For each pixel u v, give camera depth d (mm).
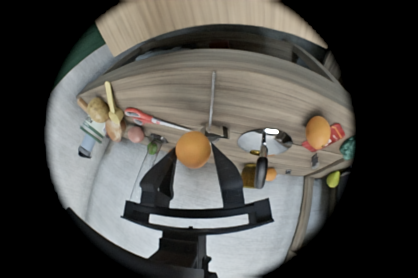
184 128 274
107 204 433
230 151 327
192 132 147
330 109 84
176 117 248
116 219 384
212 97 155
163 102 212
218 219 374
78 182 383
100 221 361
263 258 211
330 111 87
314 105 100
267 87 119
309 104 104
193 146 133
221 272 207
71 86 289
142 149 605
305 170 298
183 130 295
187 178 490
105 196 462
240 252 262
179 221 386
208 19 105
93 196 459
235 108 173
